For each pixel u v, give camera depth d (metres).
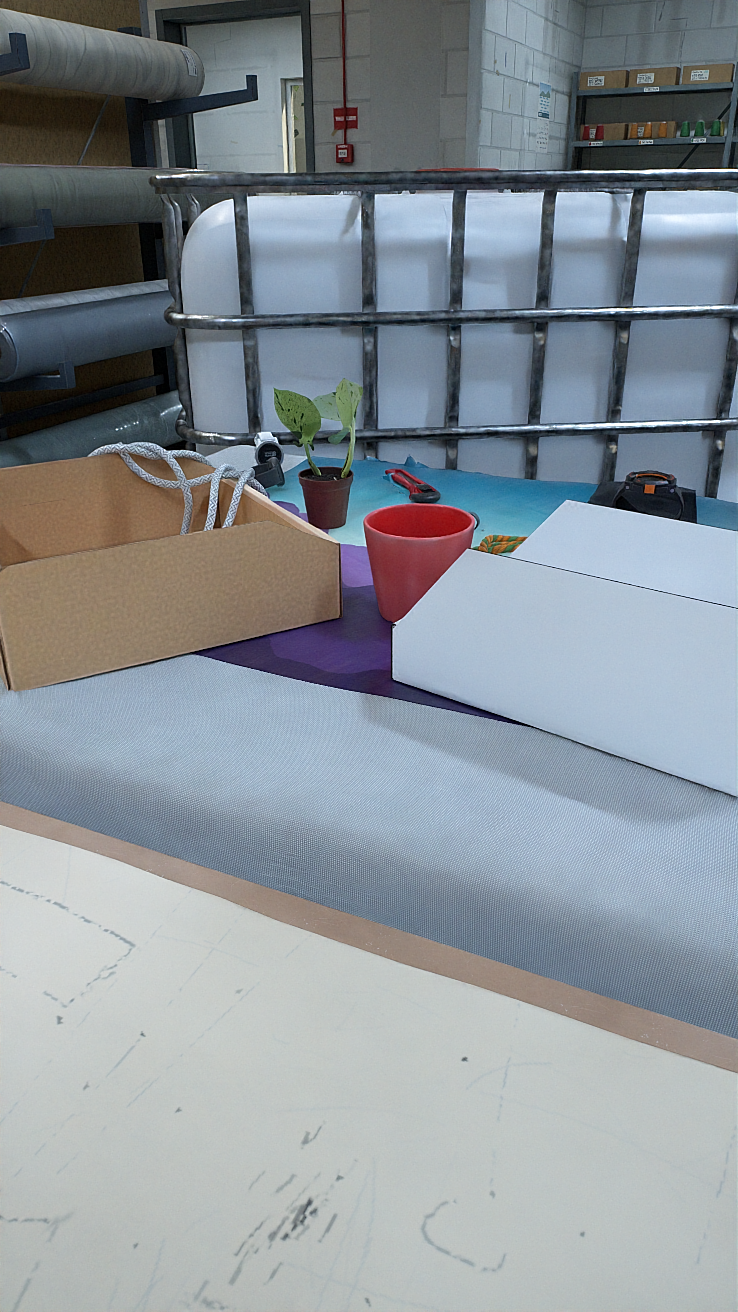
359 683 0.807
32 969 0.542
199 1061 0.483
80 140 3.684
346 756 0.702
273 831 0.644
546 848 0.595
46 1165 0.432
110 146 3.833
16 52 2.567
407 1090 0.466
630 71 6.977
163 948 0.556
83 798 0.713
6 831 0.660
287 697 0.788
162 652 0.846
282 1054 0.487
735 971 0.524
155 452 1.071
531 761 0.695
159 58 3.497
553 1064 0.479
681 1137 0.441
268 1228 0.405
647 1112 0.454
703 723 0.640
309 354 1.749
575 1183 0.422
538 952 0.587
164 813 0.681
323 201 1.713
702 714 0.638
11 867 0.625
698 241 1.731
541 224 1.672
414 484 1.328
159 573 0.814
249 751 0.705
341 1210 0.412
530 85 6.396
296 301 1.707
